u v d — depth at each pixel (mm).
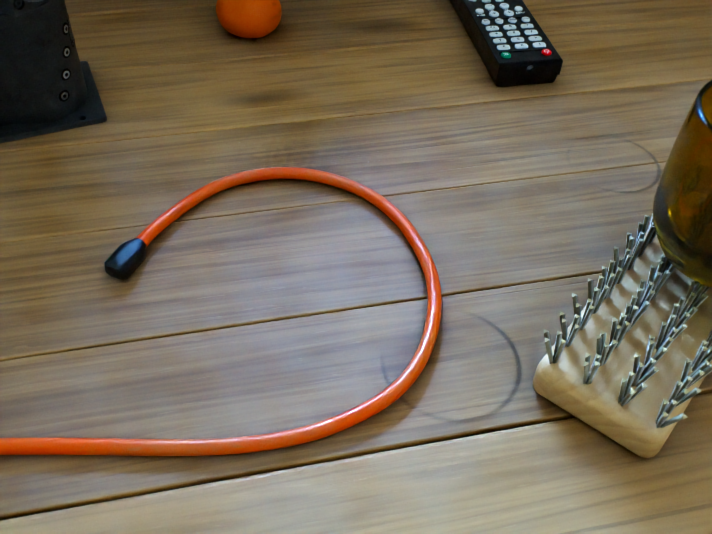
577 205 500
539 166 527
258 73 594
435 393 396
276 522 345
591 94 589
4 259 451
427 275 441
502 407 392
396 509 351
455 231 479
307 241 469
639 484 364
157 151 525
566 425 385
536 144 544
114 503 349
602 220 491
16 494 351
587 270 460
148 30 634
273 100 570
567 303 442
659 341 384
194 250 461
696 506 357
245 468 364
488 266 459
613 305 409
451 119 561
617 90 594
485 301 441
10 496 350
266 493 355
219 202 492
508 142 544
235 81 586
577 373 378
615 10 682
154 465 363
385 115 562
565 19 668
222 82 584
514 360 412
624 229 486
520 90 590
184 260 455
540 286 450
